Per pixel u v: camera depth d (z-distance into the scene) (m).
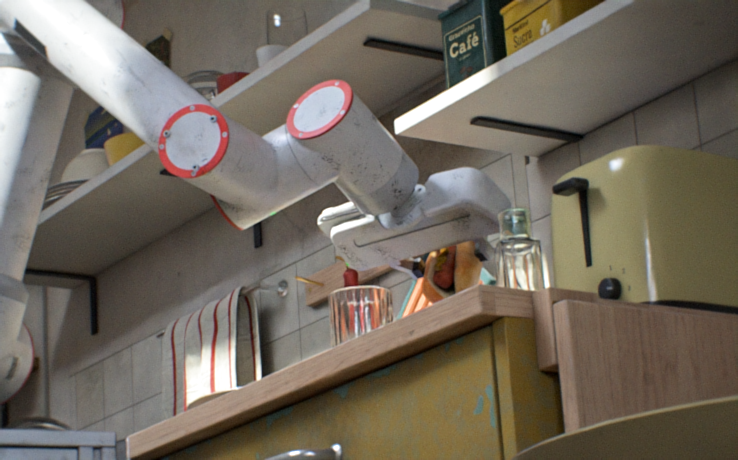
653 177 1.994
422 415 1.877
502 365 1.790
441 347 1.865
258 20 3.400
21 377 2.402
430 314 1.846
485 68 2.547
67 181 3.456
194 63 3.568
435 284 2.281
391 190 2.218
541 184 2.710
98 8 2.435
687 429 0.523
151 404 3.536
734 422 0.518
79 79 2.210
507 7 2.522
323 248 3.136
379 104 3.035
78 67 2.204
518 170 2.755
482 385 1.807
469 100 2.512
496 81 2.457
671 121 2.512
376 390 1.943
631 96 2.533
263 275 3.291
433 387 1.868
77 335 3.825
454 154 2.895
